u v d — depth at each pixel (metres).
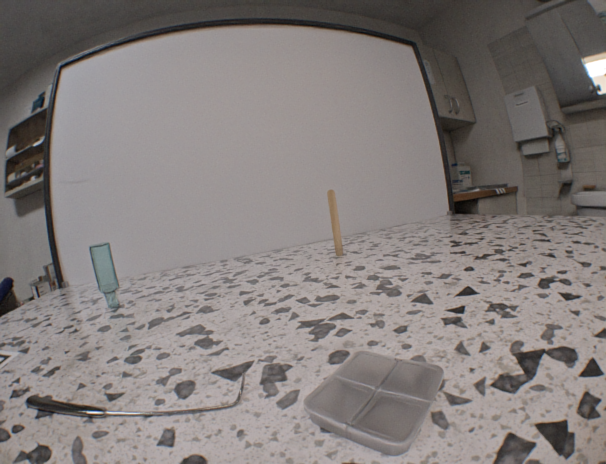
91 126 0.571
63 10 0.561
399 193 0.886
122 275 0.637
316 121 0.781
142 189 0.644
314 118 0.778
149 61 0.606
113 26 1.011
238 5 1.278
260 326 0.254
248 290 0.390
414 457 0.074
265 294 0.360
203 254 0.708
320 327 0.234
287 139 0.758
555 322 0.120
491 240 0.419
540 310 0.146
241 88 0.705
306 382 0.153
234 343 0.221
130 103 0.606
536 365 0.093
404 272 0.353
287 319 0.264
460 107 1.443
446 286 0.266
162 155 0.654
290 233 0.778
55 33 0.700
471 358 0.132
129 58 0.581
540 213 1.125
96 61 0.539
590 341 0.075
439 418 0.093
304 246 0.754
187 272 0.602
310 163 0.784
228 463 0.085
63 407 0.091
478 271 0.283
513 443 0.053
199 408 0.126
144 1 0.921
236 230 0.732
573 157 0.786
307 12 1.419
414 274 0.335
